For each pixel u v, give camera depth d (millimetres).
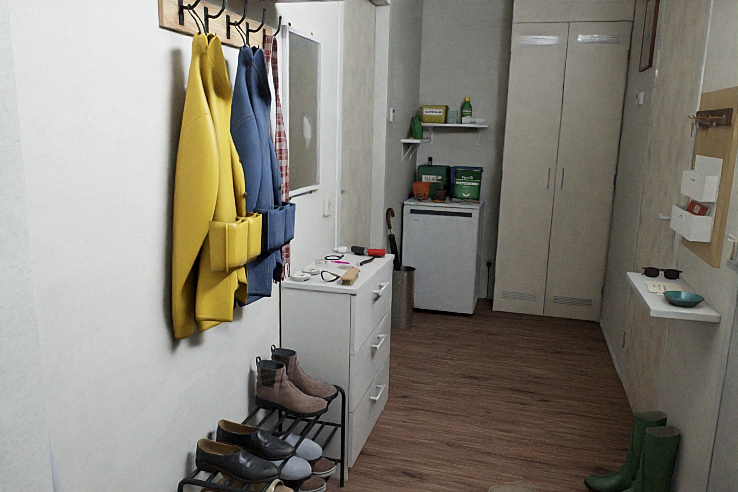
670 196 2507
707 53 2141
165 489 1586
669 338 2352
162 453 1559
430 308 4352
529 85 4112
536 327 4158
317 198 2569
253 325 2040
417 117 4273
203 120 1431
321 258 2613
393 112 3764
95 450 1303
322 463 2142
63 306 1178
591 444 2628
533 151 4187
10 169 729
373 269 2439
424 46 4590
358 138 3397
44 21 1079
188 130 1443
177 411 1614
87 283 1238
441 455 2509
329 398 2061
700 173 2037
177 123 1509
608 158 4063
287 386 1986
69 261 1184
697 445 1904
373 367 2518
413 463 2444
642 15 3561
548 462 2477
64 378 1196
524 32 4056
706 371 1874
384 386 2586
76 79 1165
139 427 1452
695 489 1889
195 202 1445
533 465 2452
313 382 2096
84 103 1191
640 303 2942
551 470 2419
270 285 1735
